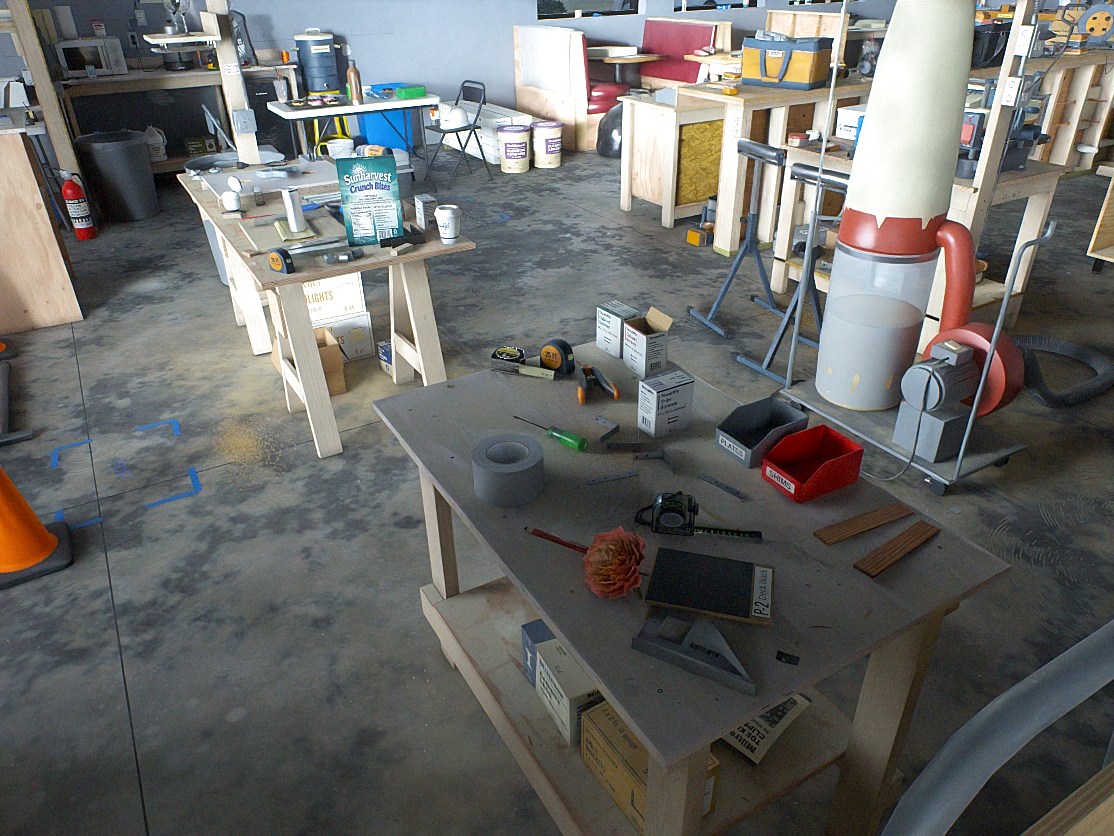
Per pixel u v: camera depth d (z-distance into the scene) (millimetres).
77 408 3476
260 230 2996
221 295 4635
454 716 2023
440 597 2042
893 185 2664
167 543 2651
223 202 3260
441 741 1959
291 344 2935
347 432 3256
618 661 1125
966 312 2771
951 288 2756
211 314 4385
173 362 3862
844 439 1497
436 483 1534
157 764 1917
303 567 2533
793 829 1745
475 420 1722
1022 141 3583
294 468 3031
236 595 2426
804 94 4751
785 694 1075
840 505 1433
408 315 3393
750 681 1064
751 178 5050
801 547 1334
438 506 1877
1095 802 645
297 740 1969
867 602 1218
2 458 3131
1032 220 3769
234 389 3605
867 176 2715
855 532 1357
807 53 4668
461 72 8202
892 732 1465
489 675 1797
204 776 1886
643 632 1156
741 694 1071
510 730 1697
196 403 3496
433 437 1664
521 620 1945
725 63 7551
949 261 2735
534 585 1265
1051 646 2189
